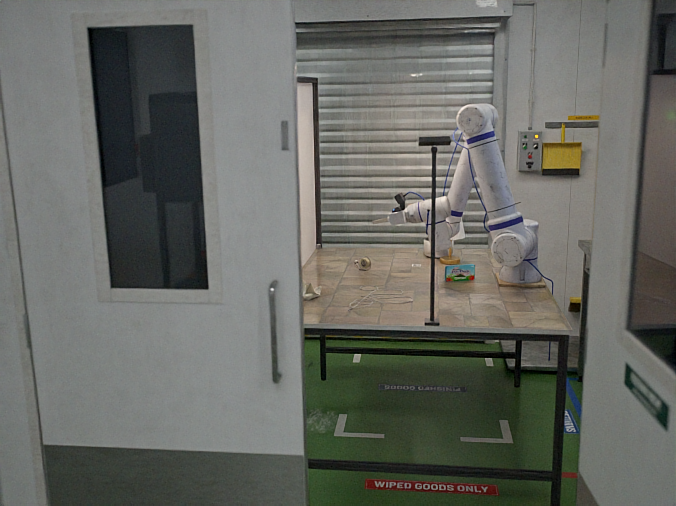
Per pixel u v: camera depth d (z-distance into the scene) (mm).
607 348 1919
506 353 4368
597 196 1986
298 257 2163
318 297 3355
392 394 4339
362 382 4524
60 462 2417
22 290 2292
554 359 4678
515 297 3298
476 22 4585
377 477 3420
